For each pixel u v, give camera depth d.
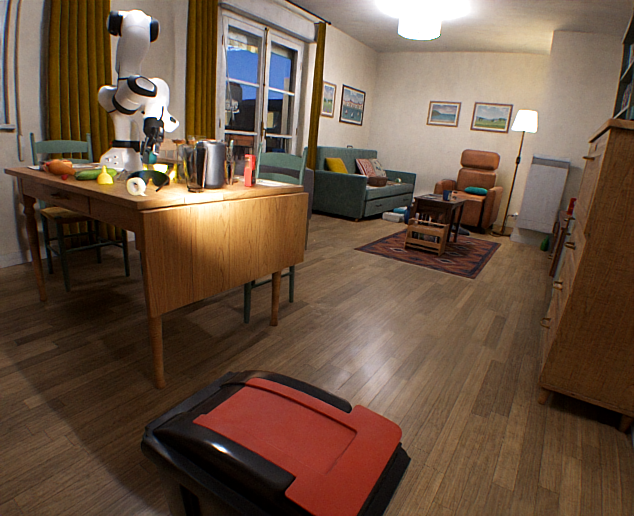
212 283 1.353
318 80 4.428
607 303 1.235
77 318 1.826
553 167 4.011
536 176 4.136
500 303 2.516
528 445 1.246
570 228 2.547
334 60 4.964
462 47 4.987
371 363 1.688
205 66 3.066
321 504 0.466
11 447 1.019
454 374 1.654
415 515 0.971
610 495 1.021
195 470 0.563
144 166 1.481
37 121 2.305
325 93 4.979
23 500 0.860
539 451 1.218
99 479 0.976
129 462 1.050
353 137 5.950
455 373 1.663
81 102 2.385
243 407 0.645
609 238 1.187
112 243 2.262
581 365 1.330
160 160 2.621
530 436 1.290
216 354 1.651
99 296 2.091
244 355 1.663
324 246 3.526
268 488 0.487
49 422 1.148
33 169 1.653
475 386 1.576
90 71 2.363
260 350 1.713
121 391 1.349
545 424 1.355
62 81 2.234
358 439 0.583
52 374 1.385
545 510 0.985
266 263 1.592
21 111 2.199
